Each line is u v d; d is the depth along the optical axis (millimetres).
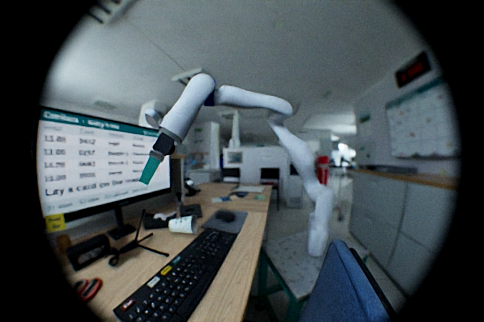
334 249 184
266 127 5719
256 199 937
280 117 464
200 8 768
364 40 909
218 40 1191
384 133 1196
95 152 276
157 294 173
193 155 4771
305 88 2256
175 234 444
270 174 2837
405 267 429
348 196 2805
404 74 714
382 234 747
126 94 2009
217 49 1335
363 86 1817
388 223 707
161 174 565
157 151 240
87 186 247
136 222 480
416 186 496
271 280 841
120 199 355
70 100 1498
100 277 165
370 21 664
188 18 851
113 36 766
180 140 323
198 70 1669
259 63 1633
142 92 2083
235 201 897
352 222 1267
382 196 829
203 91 306
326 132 5549
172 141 260
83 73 1049
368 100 1436
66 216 175
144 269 243
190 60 1480
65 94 1260
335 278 138
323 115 3739
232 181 3030
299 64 1586
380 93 1164
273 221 1942
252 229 519
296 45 1236
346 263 136
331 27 887
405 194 591
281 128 515
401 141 922
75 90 1301
